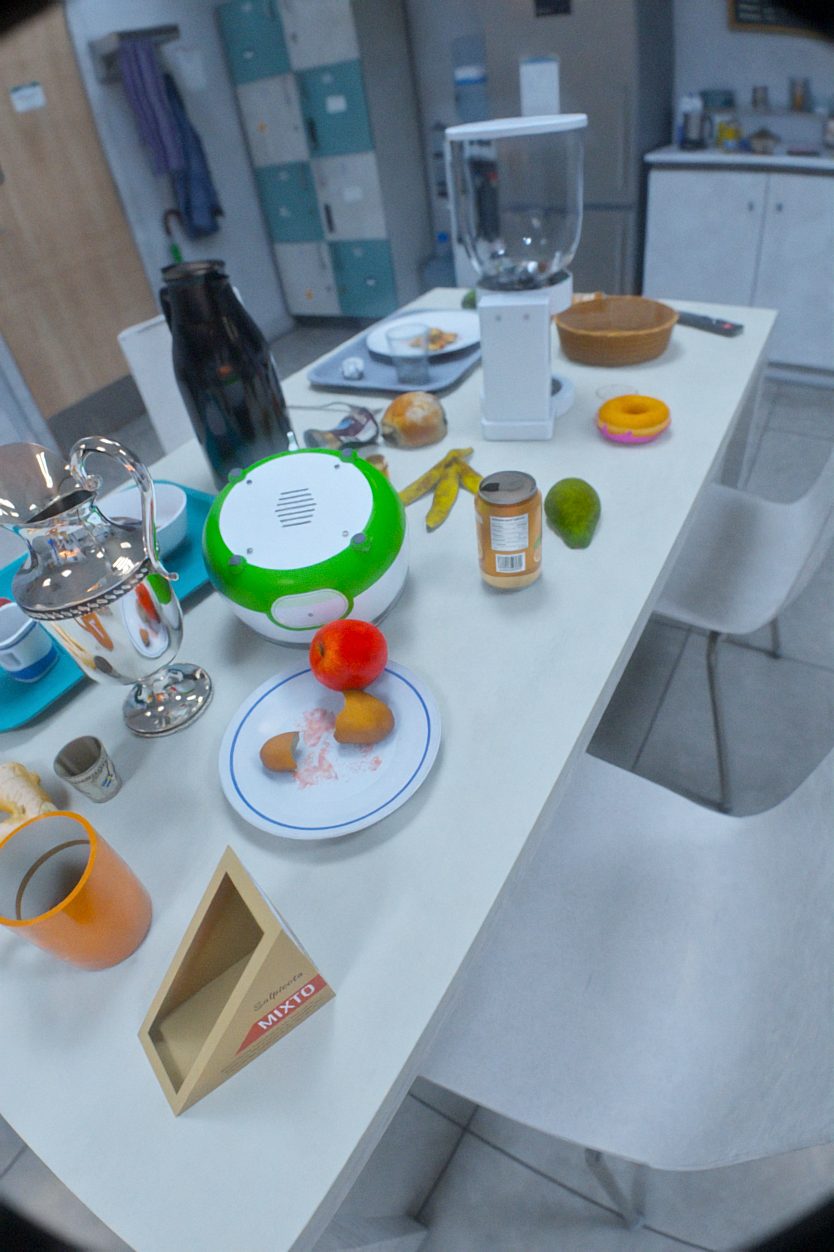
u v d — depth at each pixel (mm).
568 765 508
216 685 609
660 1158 495
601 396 964
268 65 2821
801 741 1286
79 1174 316
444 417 931
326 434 885
